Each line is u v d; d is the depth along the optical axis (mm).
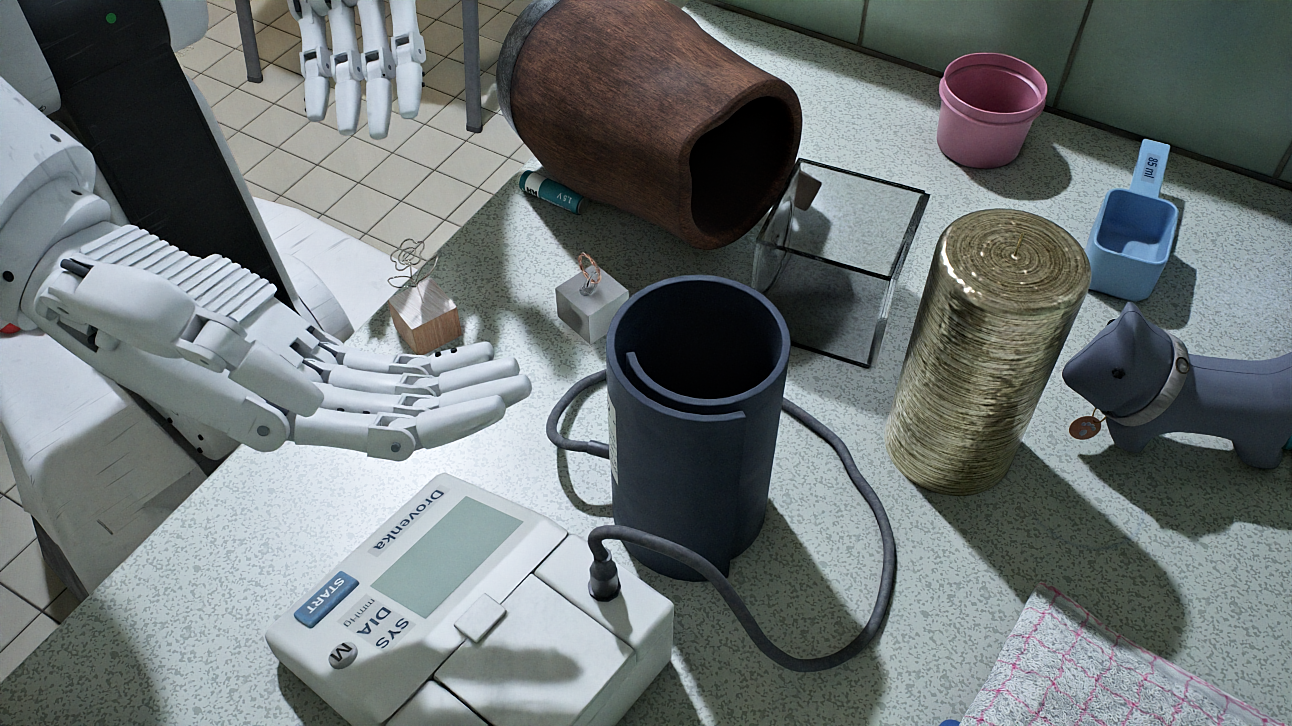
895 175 760
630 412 477
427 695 463
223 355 331
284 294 1192
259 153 2175
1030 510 588
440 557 518
